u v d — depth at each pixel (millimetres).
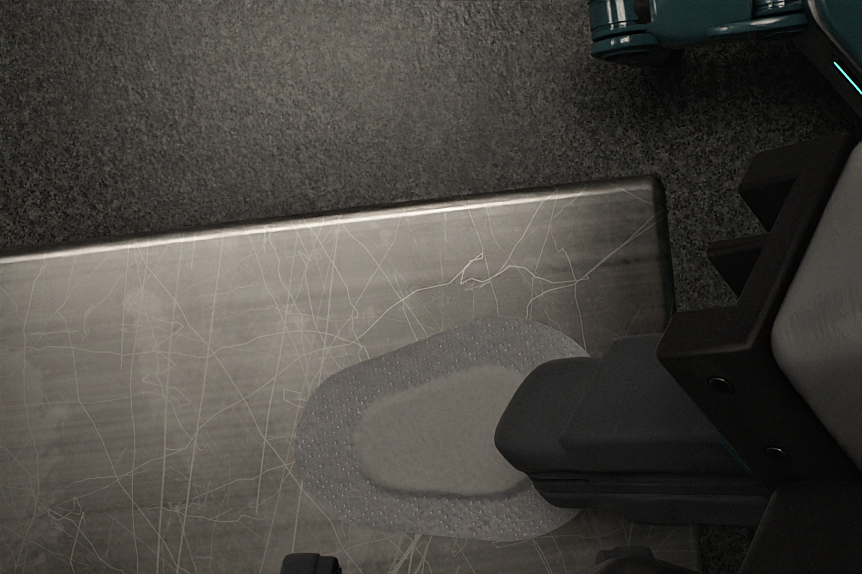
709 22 970
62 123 1218
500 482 320
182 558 324
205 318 321
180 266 321
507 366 320
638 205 319
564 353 320
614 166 1214
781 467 209
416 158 1216
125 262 321
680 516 263
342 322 321
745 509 245
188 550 324
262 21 1212
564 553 323
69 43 1215
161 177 1219
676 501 258
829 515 197
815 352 181
